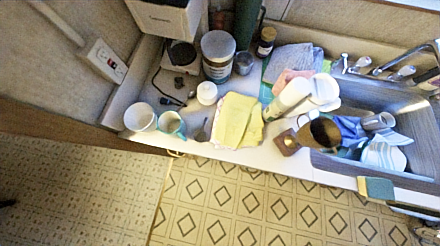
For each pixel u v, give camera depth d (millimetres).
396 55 562
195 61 552
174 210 1194
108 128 448
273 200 1253
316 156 484
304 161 480
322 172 471
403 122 644
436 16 446
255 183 1292
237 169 1325
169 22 360
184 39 401
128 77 458
